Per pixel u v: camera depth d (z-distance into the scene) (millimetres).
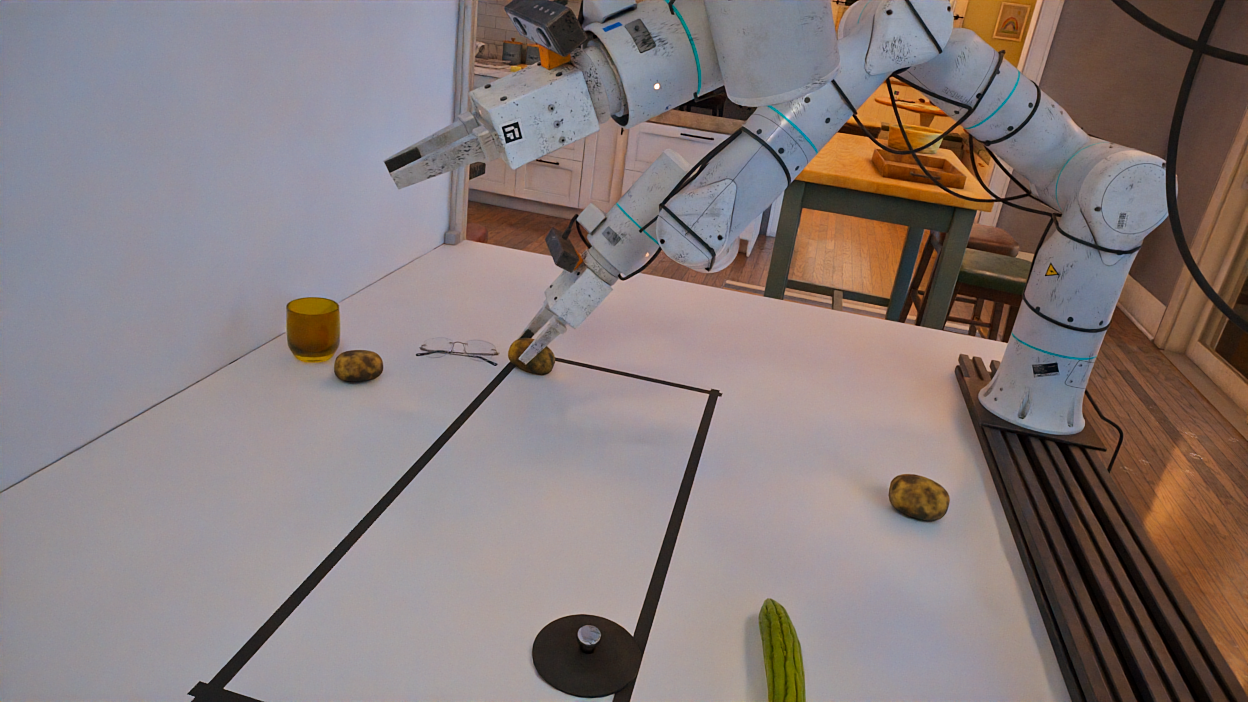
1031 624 902
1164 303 4432
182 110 1041
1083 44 4721
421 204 1762
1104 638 833
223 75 1100
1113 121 4818
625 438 1173
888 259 5355
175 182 1054
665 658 788
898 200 2747
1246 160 3921
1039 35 4745
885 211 2770
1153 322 4474
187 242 1097
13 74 814
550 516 978
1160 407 3582
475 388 1259
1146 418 3450
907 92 8900
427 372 1290
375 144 1524
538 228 5011
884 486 1138
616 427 1200
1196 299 4185
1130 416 3449
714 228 1097
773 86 672
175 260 1082
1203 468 3078
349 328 1408
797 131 1084
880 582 938
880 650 835
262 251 1258
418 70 1629
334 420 1121
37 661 696
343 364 1201
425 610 808
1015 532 1051
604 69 721
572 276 1286
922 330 1765
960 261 2745
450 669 743
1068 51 4751
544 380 1314
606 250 1251
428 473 1030
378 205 1581
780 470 1144
